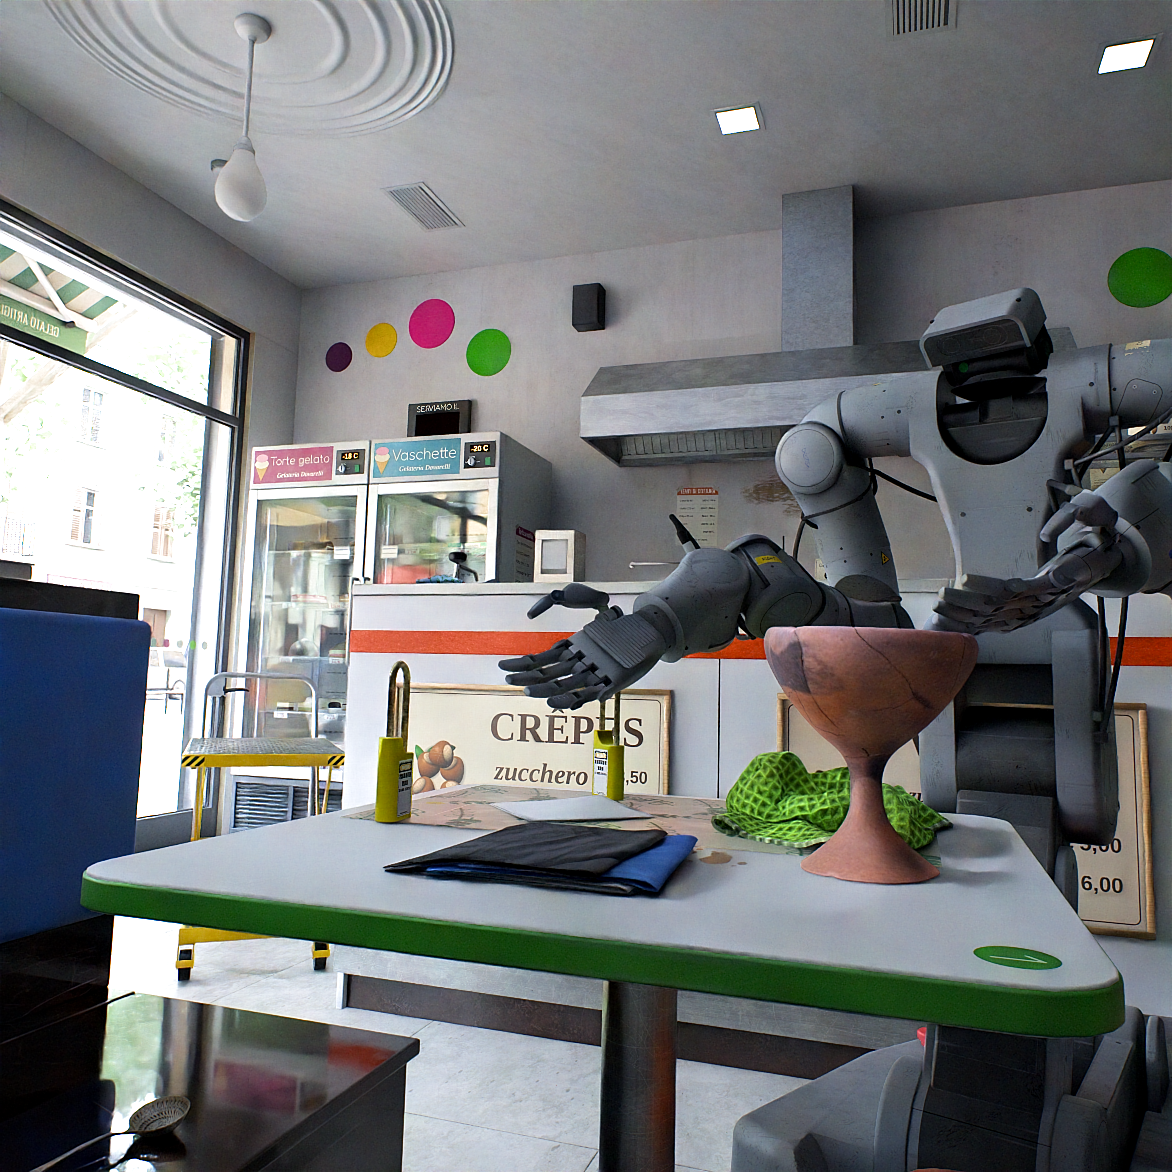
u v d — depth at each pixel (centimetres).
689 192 444.8
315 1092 100.3
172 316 507.0
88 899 57.7
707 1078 210.3
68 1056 107.9
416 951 50.2
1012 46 338.3
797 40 338.1
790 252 439.2
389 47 346.7
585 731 232.0
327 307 561.6
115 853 128.0
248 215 328.7
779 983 44.1
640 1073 72.4
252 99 379.4
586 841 64.5
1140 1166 99.6
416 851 68.5
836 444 123.1
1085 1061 118.4
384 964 242.3
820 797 78.7
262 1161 87.8
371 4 324.2
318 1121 96.1
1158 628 195.4
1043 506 108.9
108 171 431.5
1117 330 422.4
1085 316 427.3
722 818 78.5
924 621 210.2
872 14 324.0
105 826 126.5
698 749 223.0
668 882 60.1
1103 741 103.4
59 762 119.8
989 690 116.5
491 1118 188.5
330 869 61.4
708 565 100.3
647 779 225.7
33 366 2141.7
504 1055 220.2
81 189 417.2
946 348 114.4
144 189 451.7
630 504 486.6
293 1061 108.2
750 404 407.7
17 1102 96.2
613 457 473.8
